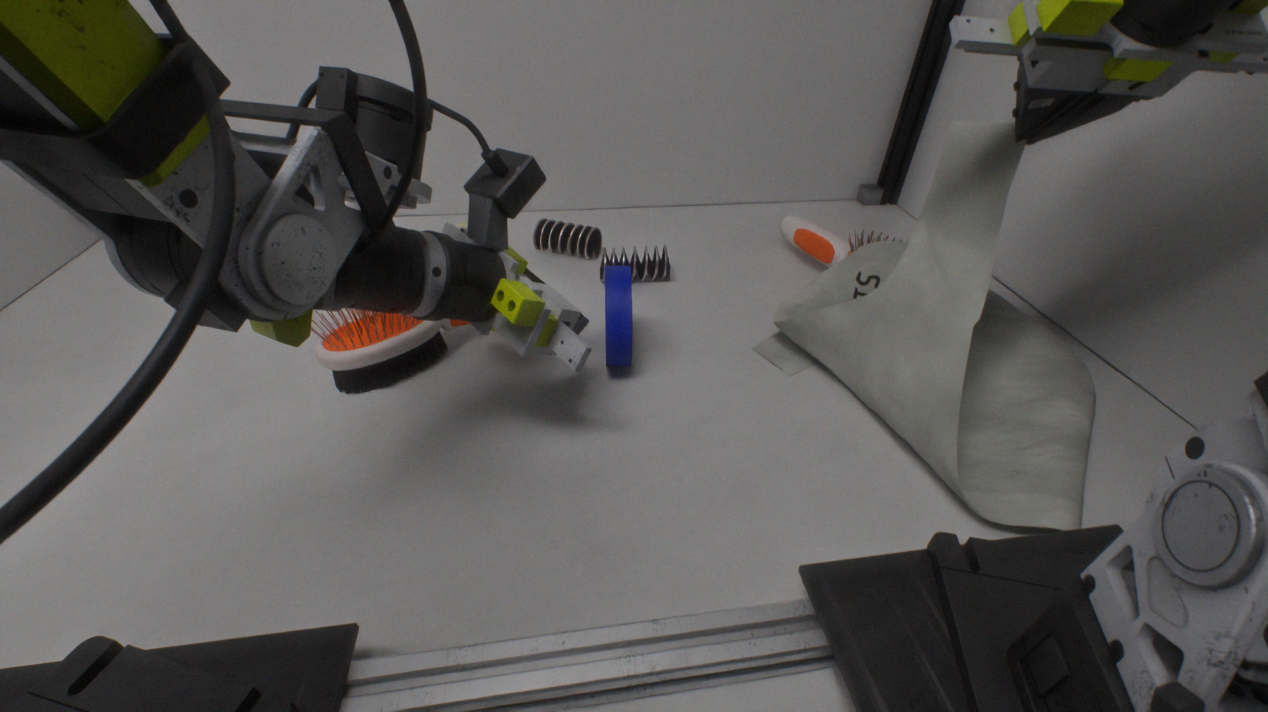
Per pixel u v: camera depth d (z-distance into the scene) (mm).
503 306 367
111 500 404
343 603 347
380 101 304
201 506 402
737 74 761
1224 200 458
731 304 640
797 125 818
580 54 717
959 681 284
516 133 766
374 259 307
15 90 161
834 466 446
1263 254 436
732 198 876
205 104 171
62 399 488
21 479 417
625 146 800
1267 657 169
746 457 452
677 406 499
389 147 311
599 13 692
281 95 696
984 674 278
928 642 300
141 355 540
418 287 342
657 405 500
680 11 703
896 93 810
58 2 152
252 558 370
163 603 344
